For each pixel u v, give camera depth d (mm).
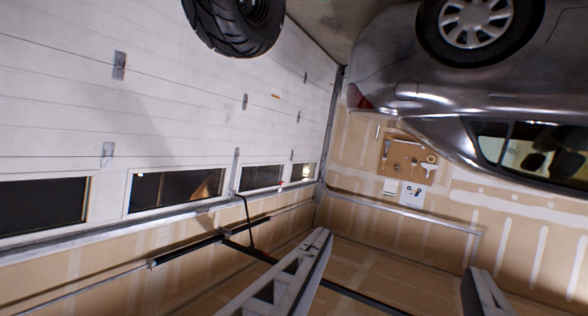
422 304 3310
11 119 1278
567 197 1887
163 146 2023
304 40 3603
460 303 3485
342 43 3788
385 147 4762
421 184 4532
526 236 3942
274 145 3428
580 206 3701
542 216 3869
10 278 1424
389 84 2086
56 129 1434
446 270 4364
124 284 2009
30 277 1499
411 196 4595
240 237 3233
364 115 2487
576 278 3708
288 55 3326
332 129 5198
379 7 2629
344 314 2863
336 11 2866
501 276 4060
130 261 2018
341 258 4199
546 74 1682
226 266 3093
